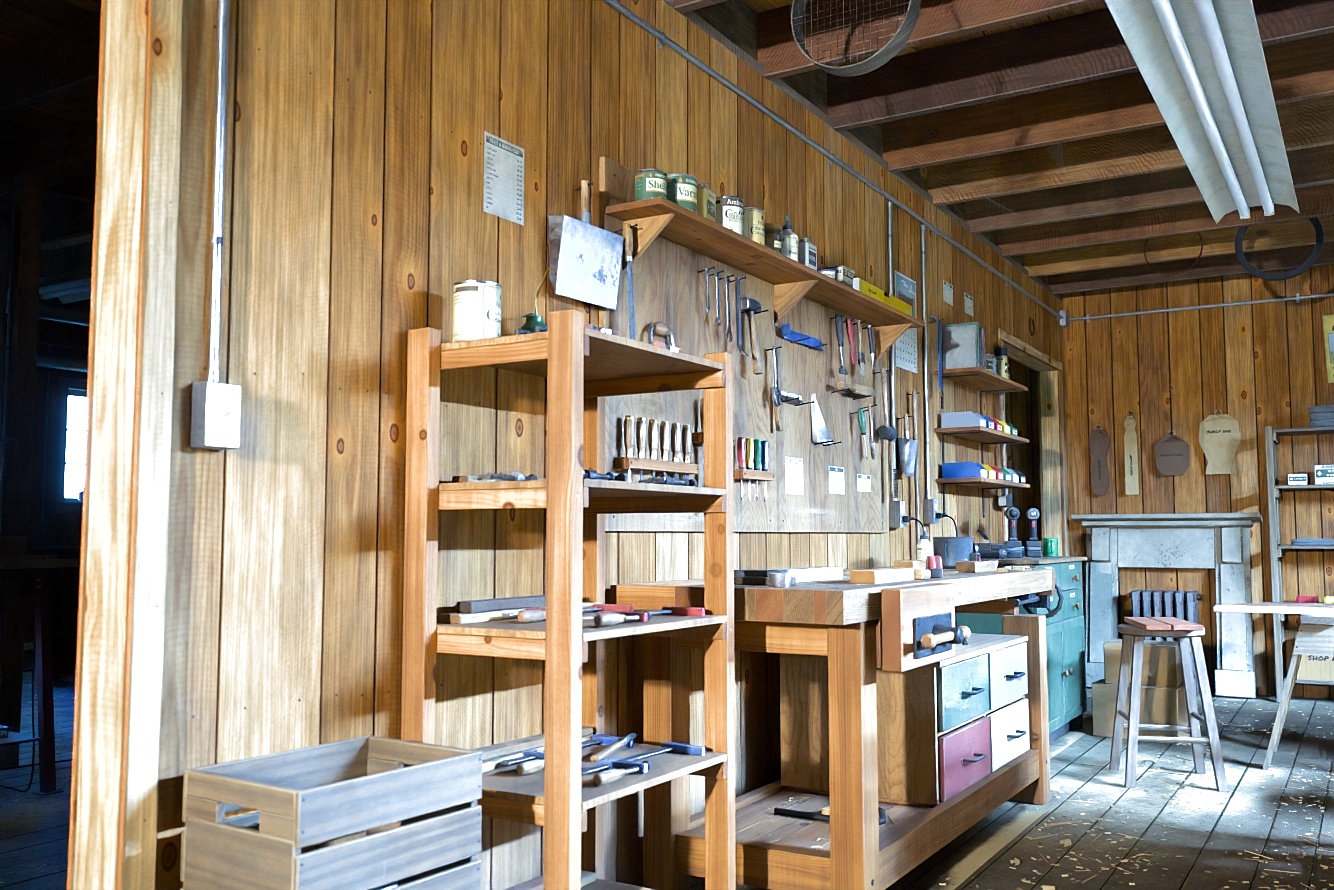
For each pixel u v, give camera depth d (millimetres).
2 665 4919
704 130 3650
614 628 2334
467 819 2036
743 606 2813
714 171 3696
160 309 1952
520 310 2812
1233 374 7354
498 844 2662
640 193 3111
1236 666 7046
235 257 2106
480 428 2667
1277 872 3394
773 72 4014
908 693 3433
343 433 2310
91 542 1960
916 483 5105
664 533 3343
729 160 3788
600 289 3031
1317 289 7141
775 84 4114
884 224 5008
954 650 3104
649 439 3214
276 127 2199
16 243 5079
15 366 5019
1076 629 5780
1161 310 7582
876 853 2812
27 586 4389
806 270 3793
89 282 6025
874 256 4889
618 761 2478
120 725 1885
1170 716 5481
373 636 2357
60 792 4456
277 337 2179
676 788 3057
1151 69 3306
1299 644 4831
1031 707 4263
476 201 2689
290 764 2078
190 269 2024
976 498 6013
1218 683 7065
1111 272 7474
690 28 3599
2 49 4371
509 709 2715
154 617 1919
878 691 3482
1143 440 7608
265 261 2163
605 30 3186
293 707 2176
